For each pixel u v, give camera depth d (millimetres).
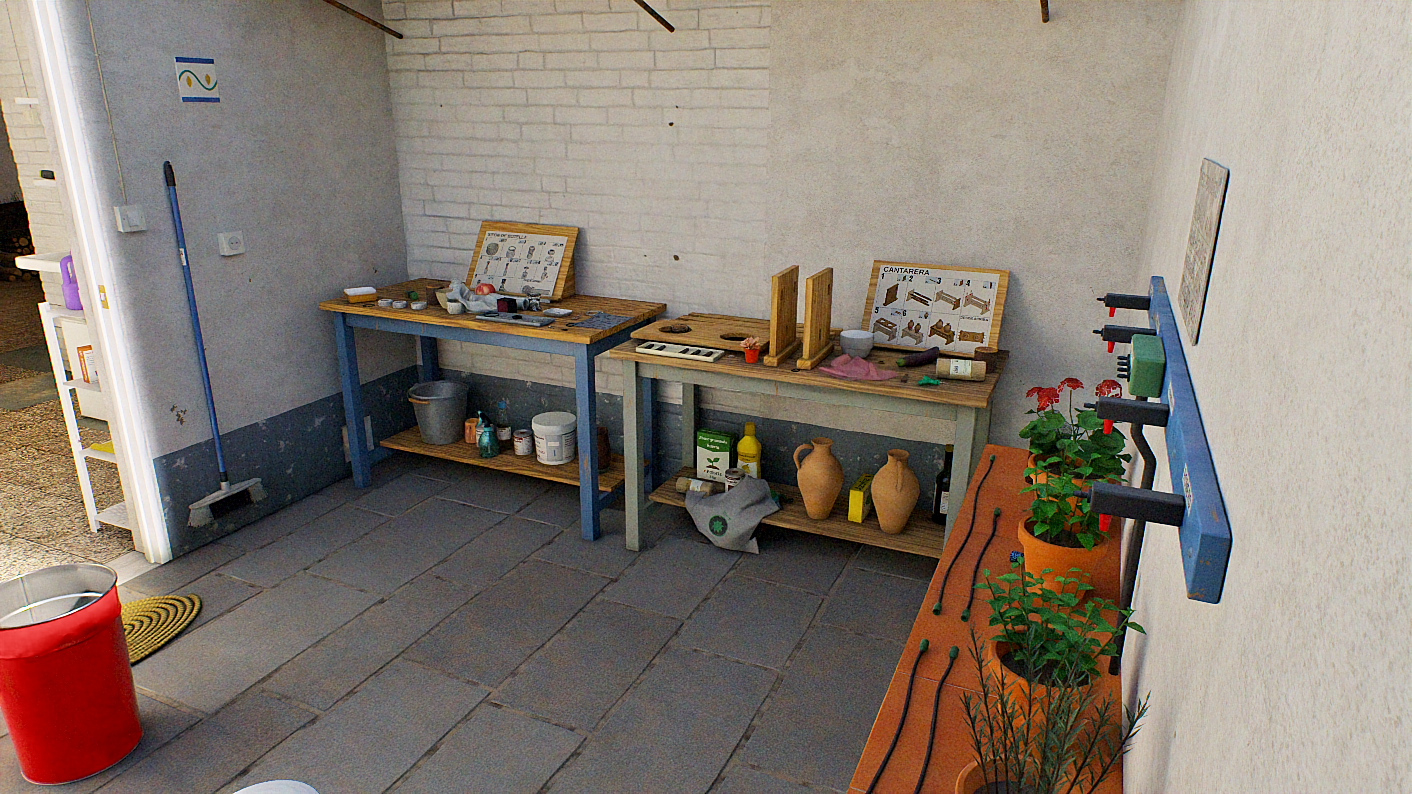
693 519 3494
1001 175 3092
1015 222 3117
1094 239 3030
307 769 2314
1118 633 1154
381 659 2773
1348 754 380
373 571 3294
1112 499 836
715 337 3251
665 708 2563
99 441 4522
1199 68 1659
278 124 3532
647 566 3353
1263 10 967
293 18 3534
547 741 2423
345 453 4098
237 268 3450
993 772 1042
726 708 2566
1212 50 1446
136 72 2995
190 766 2318
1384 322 414
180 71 3127
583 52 3612
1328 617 435
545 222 3913
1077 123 2949
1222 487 782
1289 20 790
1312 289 559
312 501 3867
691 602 3109
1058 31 2898
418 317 3531
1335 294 503
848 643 2881
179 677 2679
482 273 3926
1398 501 367
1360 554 403
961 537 1870
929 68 3090
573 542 3530
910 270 3269
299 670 2715
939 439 3455
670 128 3543
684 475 3767
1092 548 1544
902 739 1269
